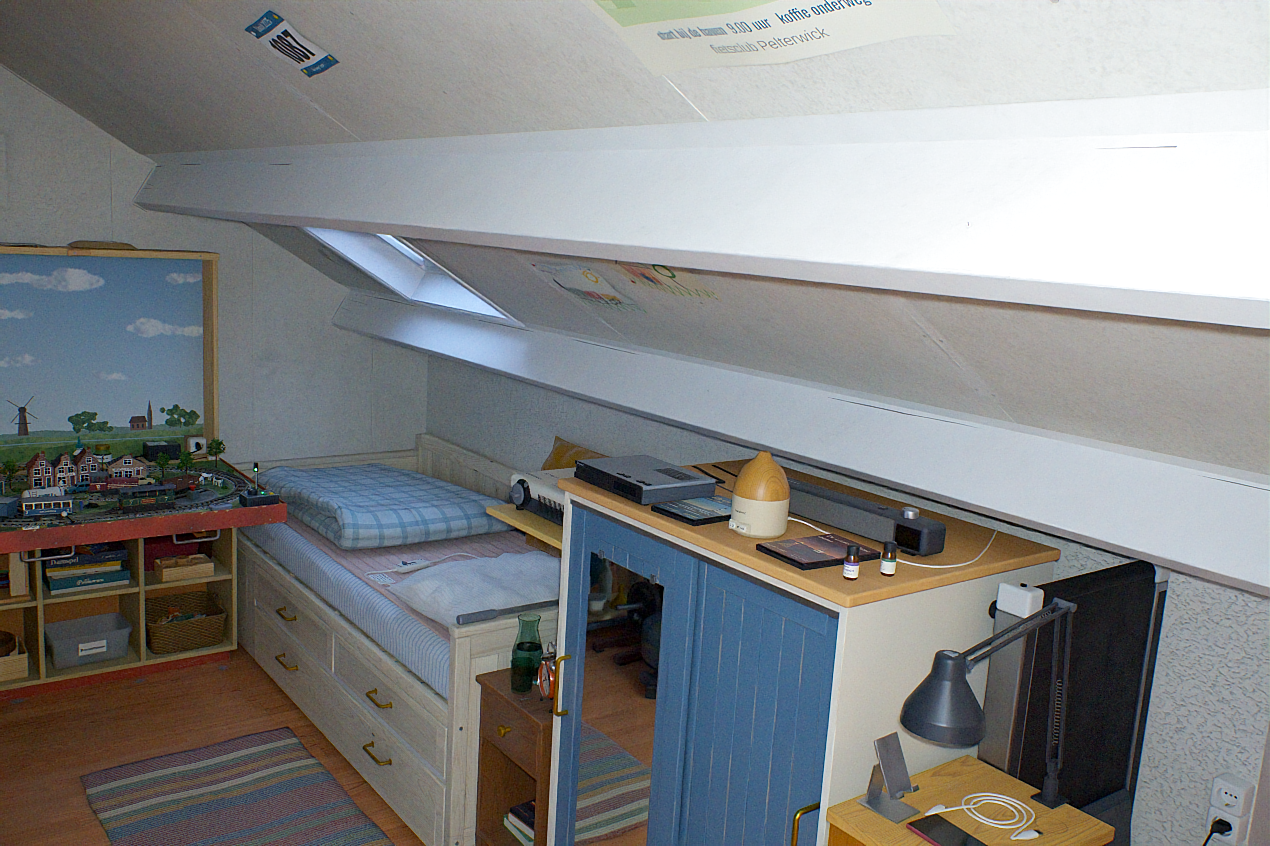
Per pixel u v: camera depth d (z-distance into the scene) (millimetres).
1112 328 1517
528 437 4360
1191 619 2265
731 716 2163
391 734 3302
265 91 2515
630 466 2485
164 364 4355
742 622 2120
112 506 3648
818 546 2051
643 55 1444
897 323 1902
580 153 1904
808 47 1224
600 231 1737
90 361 4193
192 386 4435
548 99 1750
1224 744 2226
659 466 2503
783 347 2364
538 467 4312
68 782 3397
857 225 1333
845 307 1955
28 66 3649
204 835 3151
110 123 3874
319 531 3979
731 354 2626
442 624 3237
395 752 3265
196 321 4398
